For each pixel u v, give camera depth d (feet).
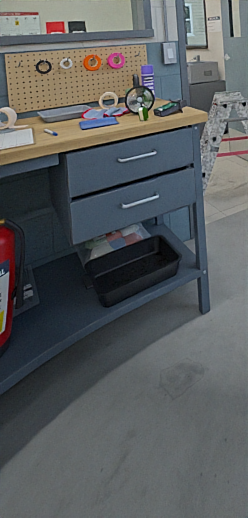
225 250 7.386
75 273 5.912
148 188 5.216
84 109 6.329
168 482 4.154
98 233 4.864
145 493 4.138
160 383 4.867
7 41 5.968
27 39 6.114
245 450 4.241
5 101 6.048
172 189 5.411
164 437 4.411
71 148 4.635
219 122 8.830
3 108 5.495
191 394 4.709
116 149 4.970
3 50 6.024
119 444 4.450
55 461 4.502
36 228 6.320
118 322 5.801
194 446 4.312
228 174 11.220
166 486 4.138
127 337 5.527
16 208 6.162
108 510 4.130
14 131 5.188
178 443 4.351
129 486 4.198
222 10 12.767
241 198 9.585
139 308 6.024
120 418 4.632
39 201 6.332
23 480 4.483
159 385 4.848
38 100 6.244
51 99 6.348
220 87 15.376
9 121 5.451
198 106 14.832
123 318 5.863
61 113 6.219
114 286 5.503
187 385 4.803
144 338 5.476
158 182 5.294
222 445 4.288
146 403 4.702
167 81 7.529
